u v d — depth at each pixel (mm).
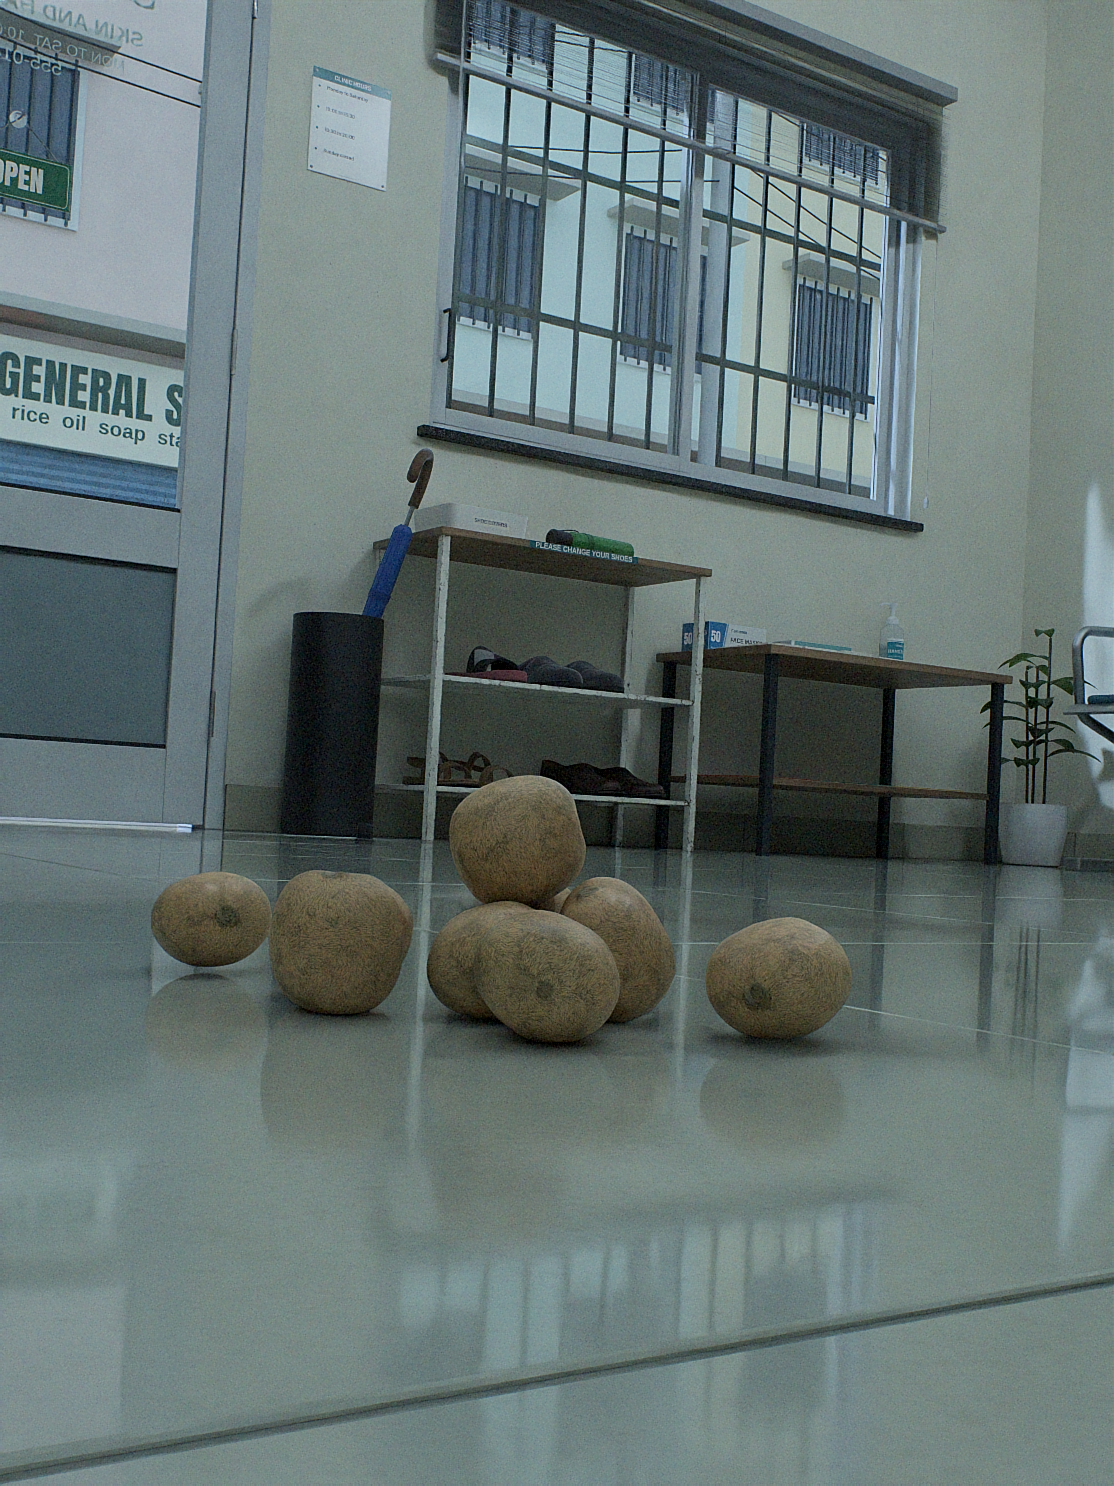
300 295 3729
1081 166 4985
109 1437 186
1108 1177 360
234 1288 245
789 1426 202
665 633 4298
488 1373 214
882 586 4731
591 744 4167
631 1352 226
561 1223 294
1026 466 5072
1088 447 4893
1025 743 4566
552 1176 332
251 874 1572
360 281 3812
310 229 3743
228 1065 448
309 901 558
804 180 4515
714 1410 206
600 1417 202
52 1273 248
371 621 3579
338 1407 201
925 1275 272
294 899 560
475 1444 191
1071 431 4950
